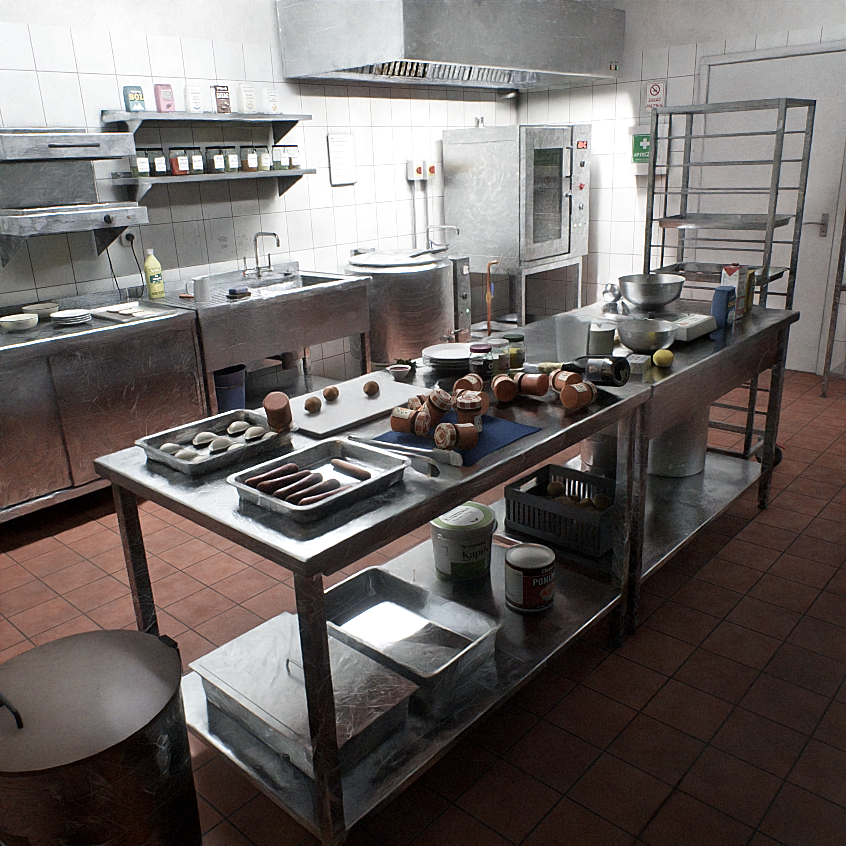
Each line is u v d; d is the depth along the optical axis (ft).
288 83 15.379
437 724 6.284
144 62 13.173
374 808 5.527
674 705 7.336
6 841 4.525
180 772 5.020
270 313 13.378
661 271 11.839
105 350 11.325
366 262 15.735
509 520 9.444
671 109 11.017
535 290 22.063
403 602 7.907
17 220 10.742
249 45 14.582
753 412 11.409
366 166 17.306
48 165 12.004
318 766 5.073
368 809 5.492
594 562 8.648
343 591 7.830
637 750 6.808
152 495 5.529
